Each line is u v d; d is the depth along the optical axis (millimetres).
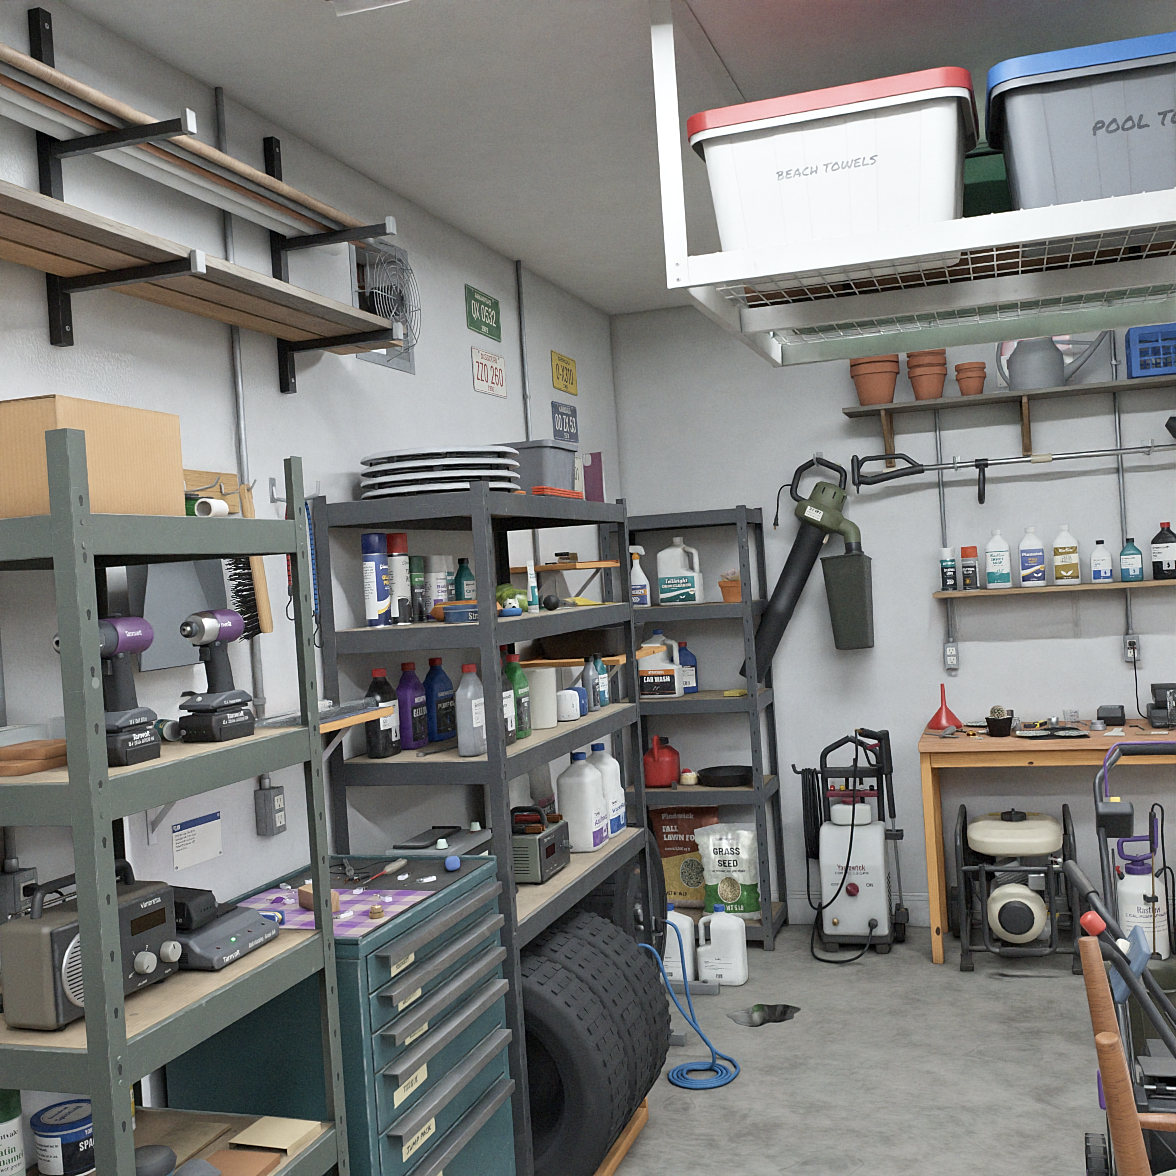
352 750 3417
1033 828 4930
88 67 2571
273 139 3168
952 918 5310
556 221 4286
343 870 3041
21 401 1823
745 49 2952
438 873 2945
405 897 2735
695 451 5824
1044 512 5380
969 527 5473
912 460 5393
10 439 1828
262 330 3011
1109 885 3438
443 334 4138
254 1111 2489
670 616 5450
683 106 3292
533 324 4945
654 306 5781
